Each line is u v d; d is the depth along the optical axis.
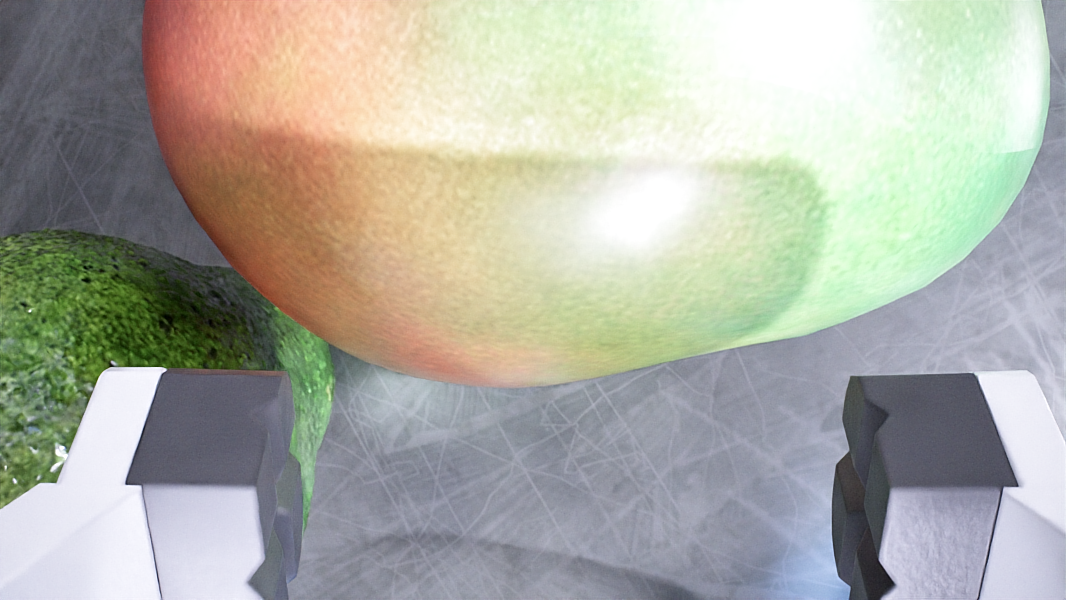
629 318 0.191
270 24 0.180
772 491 0.266
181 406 0.116
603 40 0.169
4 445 0.193
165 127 0.204
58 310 0.207
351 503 0.299
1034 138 0.192
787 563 0.269
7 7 0.298
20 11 0.297
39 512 0.105
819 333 0.255
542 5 0.168
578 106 0.172
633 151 0.174
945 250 0.193
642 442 0.273
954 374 0.121
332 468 0.298
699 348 0.204
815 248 0.184
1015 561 0.109
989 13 0.179
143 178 0.297
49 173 0.305
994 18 0.180
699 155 0.174
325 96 0.180
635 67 0.169
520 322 0.193
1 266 0.212
